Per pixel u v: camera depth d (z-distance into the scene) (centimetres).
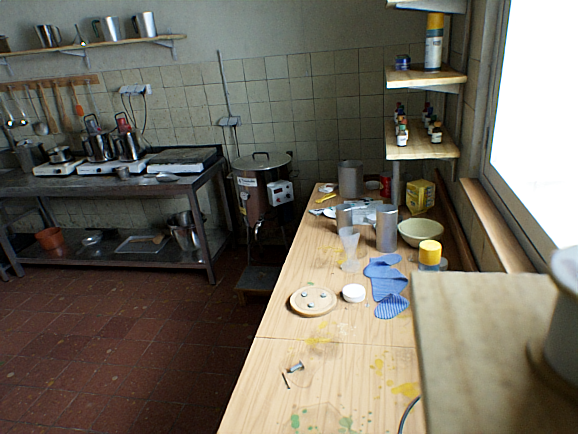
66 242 331.0
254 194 251.2
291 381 93.7
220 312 257.4
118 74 284.8
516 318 24.8
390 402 86.0
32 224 370.4
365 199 186.2
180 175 263.9
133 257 296.3
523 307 25.7
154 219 340.2
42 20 277.0
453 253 137.5
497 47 108.9
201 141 297.2
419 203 160.1
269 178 246.3
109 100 295.8
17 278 322.4
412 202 163.6
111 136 273.4
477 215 106.9
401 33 238.5
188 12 256.1
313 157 286.1
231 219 317.4
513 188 98.1
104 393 205.6
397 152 141.2
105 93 293.7
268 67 262.5
